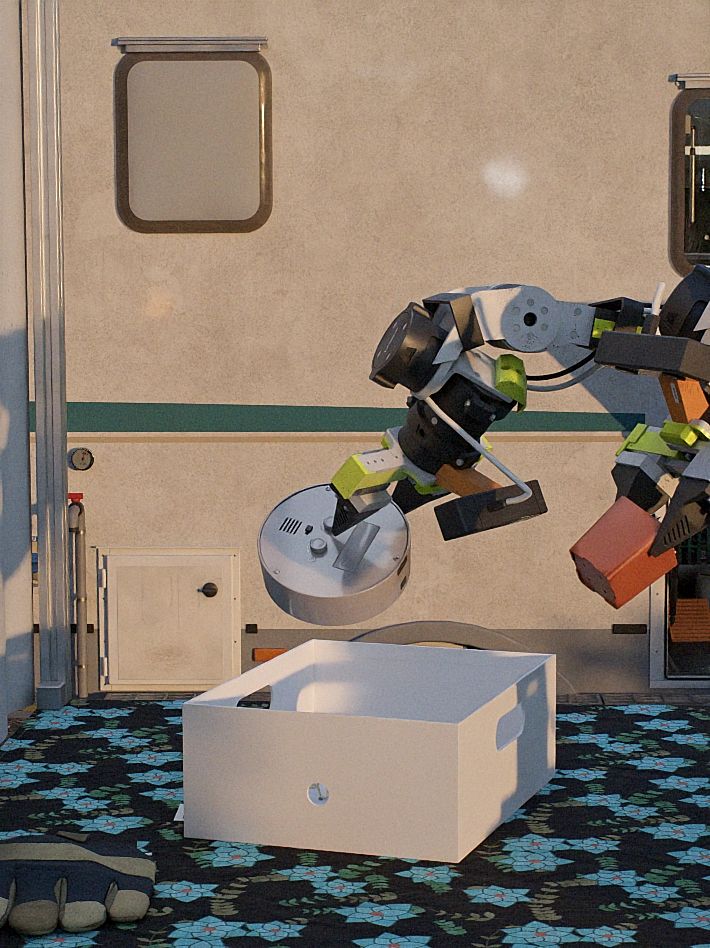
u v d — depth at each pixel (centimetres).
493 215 610.5
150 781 224.7
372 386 616.5
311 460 619.2
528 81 606.3
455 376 193.9
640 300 612.1
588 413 615.9
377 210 611.1
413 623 621.6
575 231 610.5
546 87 606.3
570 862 196.5
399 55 606.3
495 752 205.9
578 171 608.6
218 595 621.2
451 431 195.9
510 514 196.8
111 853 193.5
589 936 176.6
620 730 245.8
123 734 244.8
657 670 622.9
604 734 244.0
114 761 232.9
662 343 170.0
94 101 609.6
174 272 614.3
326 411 617.5
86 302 615.7
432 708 229.5
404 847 197.8
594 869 194.4
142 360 617.2
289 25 606.1
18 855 188.5
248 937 176.7
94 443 620.0
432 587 622.3
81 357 617.5
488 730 203.5
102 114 609.9
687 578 763.9
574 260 611.3
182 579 621.0
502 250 611.5
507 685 226.6
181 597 621.5
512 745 211.1
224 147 607.0
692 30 603.7
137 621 622.6
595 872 193.5
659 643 622.1
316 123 608.8
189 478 620.5
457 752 195.2
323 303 614.2
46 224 254.1
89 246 614.0
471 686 227.9
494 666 226.8
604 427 616.2
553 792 220.0
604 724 248.7
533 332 193.6
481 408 192.9
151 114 606.6
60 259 254.6
